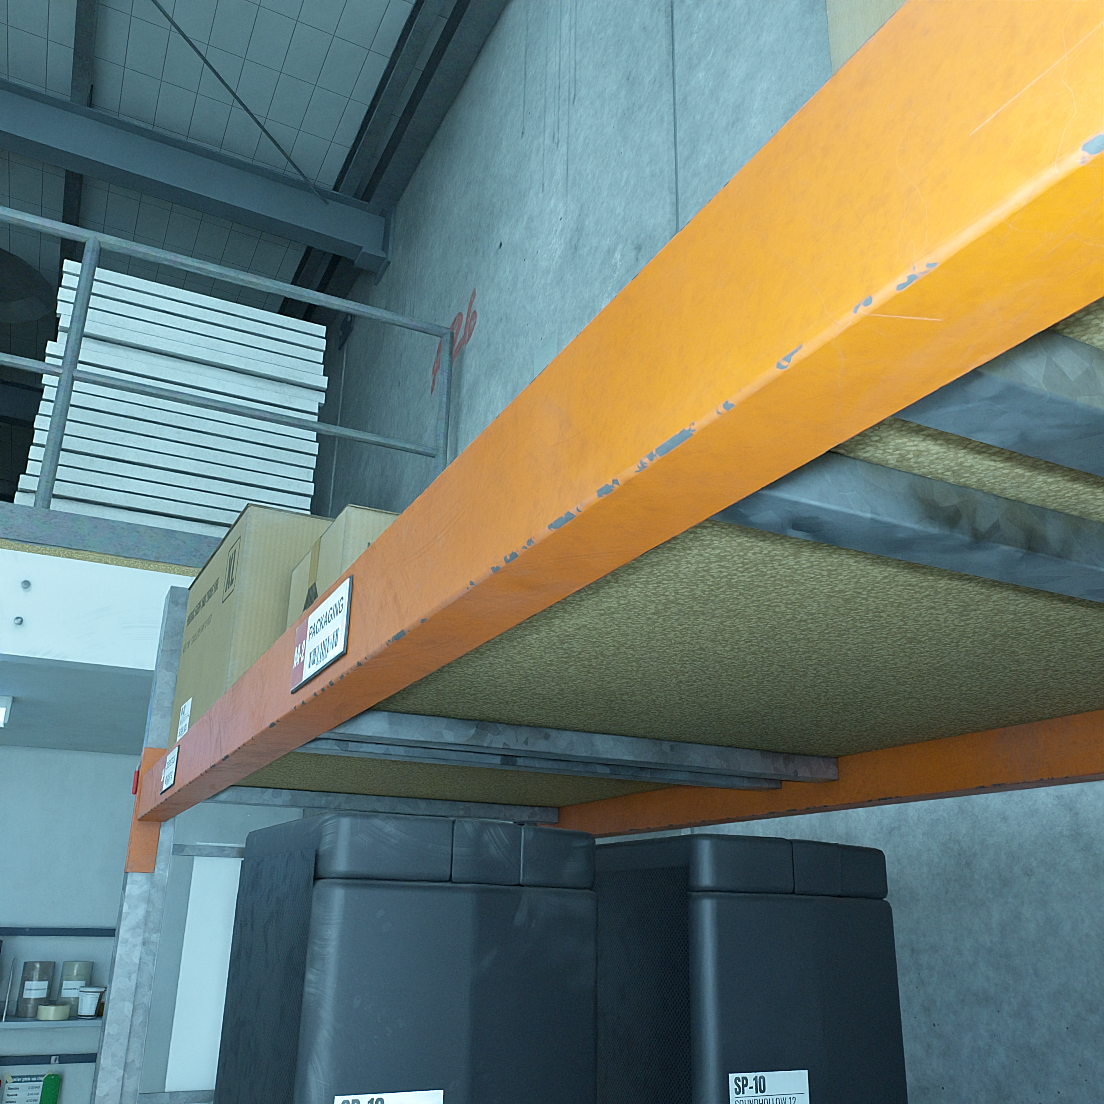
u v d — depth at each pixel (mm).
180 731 1737
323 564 1334
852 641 809
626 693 1014
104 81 4477
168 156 4585
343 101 4521
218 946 1922
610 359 389
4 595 2688
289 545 1551
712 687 980
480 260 3585
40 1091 3895
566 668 917
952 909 1331
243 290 5922
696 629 785
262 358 3645
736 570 651
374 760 1495
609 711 1104
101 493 3259
